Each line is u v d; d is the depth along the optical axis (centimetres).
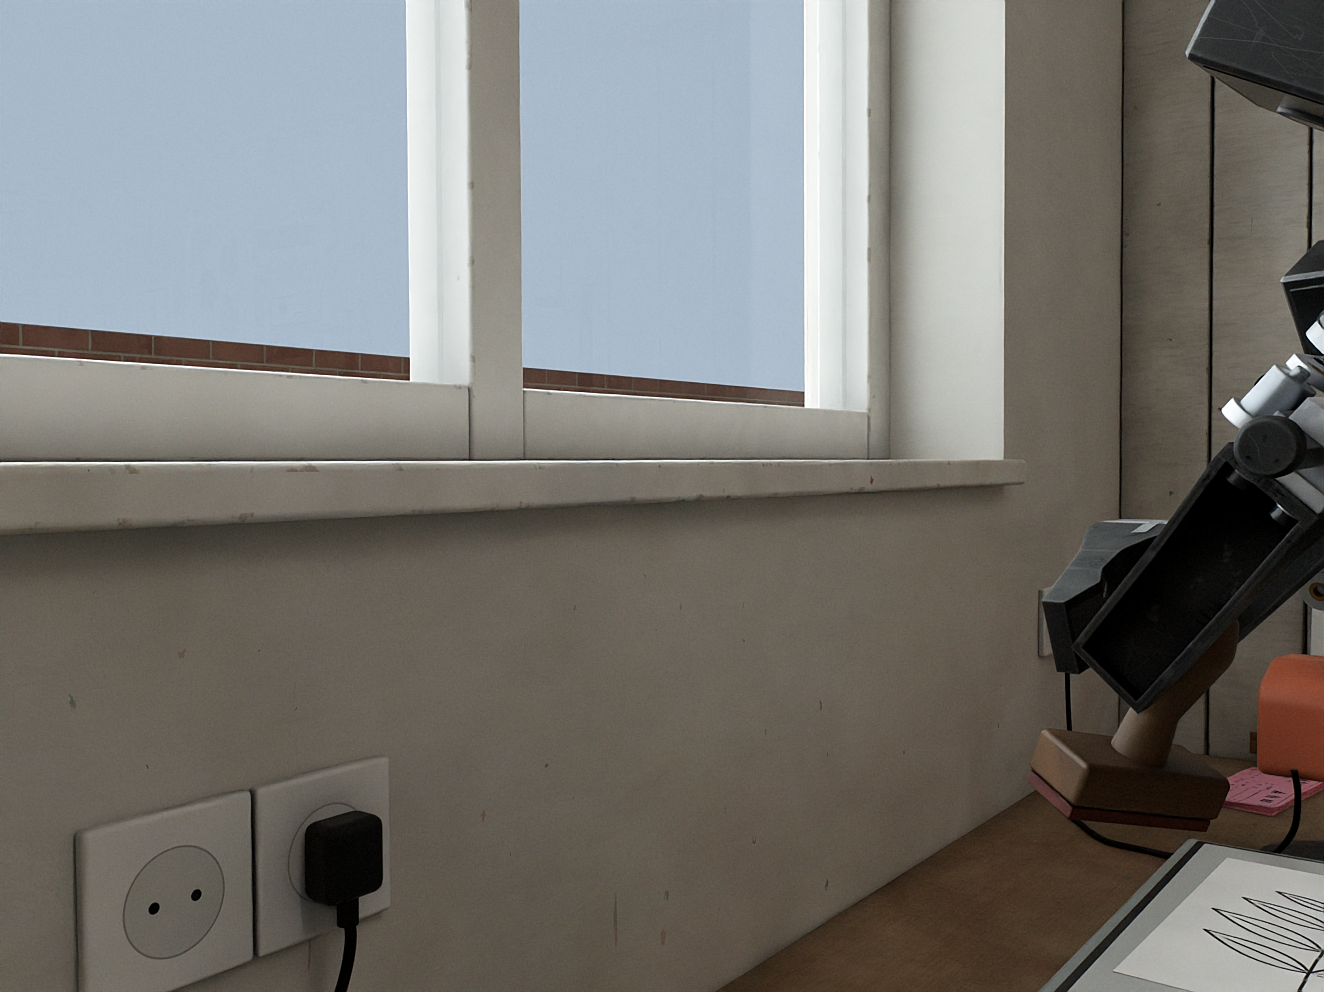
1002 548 138.8
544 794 76.6
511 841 74.3
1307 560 34.8
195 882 56.0
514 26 93.5
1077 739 35.3
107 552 53.4
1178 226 168.9
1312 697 109.9
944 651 126.1
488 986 72.8
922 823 122.3
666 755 87.1
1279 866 102.6
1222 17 30.0
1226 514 31.2
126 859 53.3
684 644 88.7
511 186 93.5
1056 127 151.4
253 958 59.7
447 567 69.7
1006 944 99.9
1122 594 32.5
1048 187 149.4
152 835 54.3
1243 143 163.7
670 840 87.6
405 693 67.3
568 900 78.6
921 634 121.5
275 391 76.8
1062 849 124.2
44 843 51.3
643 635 84.7
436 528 69.0
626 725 83.3
